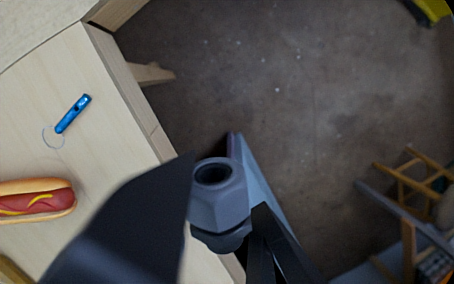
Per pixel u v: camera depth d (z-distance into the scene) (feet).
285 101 4.311
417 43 4.285
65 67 0.647
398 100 4.603
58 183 0.669
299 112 4.408
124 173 0.765
